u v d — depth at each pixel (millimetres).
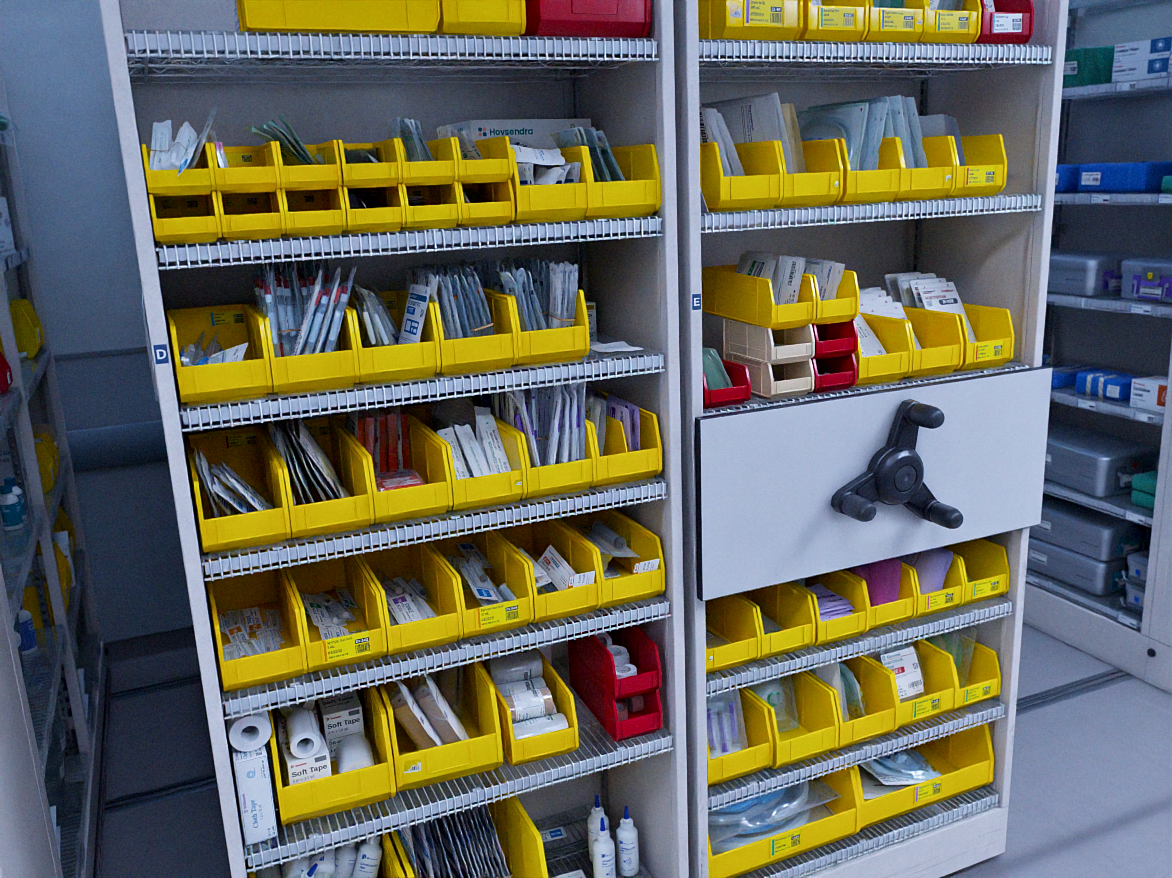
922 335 2318
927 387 2134
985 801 2560
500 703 2049
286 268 1692
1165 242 3683
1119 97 3764
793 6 1876
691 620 2072
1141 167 3299
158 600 3949
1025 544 2402
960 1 2081
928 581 2382
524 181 1770
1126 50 3304
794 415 2009
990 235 2369
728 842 2380
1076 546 3746
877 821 2457
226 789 1730
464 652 1869
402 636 1819
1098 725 3241
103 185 3565
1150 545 3403
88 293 3619
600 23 1731
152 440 3793
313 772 1877
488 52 1809
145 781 3147
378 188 1784
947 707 2448
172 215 1682
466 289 1770
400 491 1763
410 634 1827
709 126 1890
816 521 2090
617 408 1983
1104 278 3521
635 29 1767
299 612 1749
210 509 1788
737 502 1998
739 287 2087
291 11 1527
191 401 1603
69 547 3320
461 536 2224
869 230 2572
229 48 1495
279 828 2254
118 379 3719
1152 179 3301
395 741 1901
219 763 1715
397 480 1861
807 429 2029
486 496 1829
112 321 3670
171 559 3935
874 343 2226
